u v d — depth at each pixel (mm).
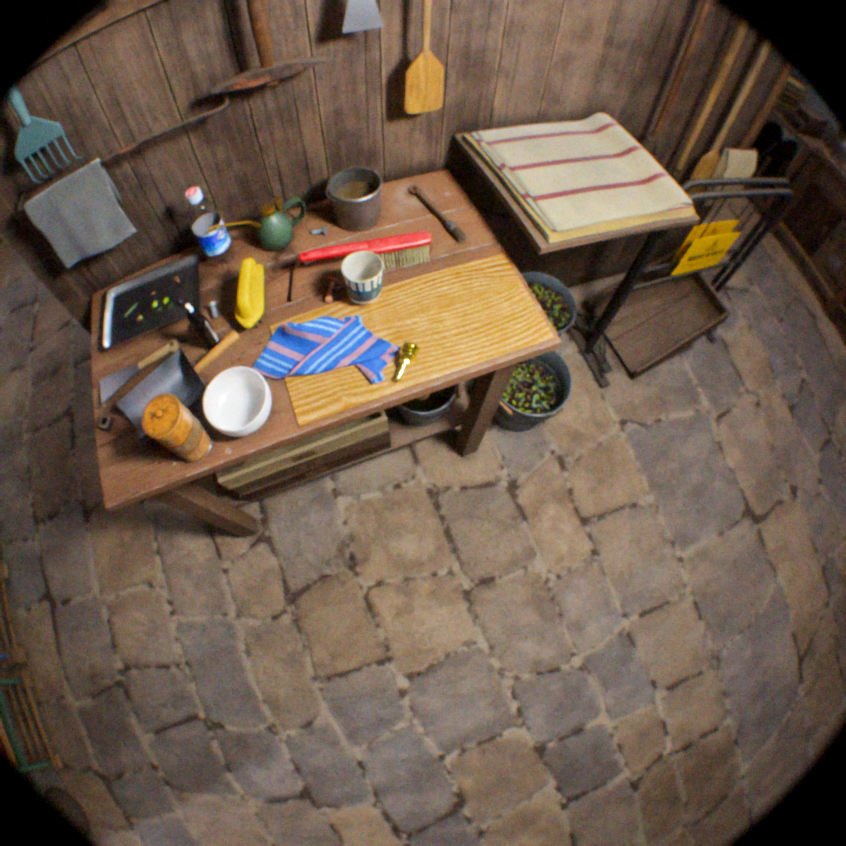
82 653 1384
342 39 668
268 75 627
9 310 1975
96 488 1633
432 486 1677
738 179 1067
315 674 1434
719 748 1272
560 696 1405
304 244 1003
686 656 1435
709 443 1745
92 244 762
